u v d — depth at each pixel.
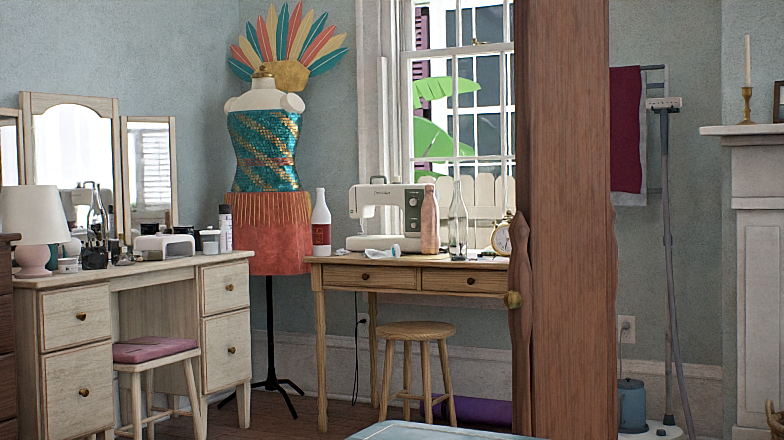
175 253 3.786
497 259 3.560
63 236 3.069
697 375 3.654
